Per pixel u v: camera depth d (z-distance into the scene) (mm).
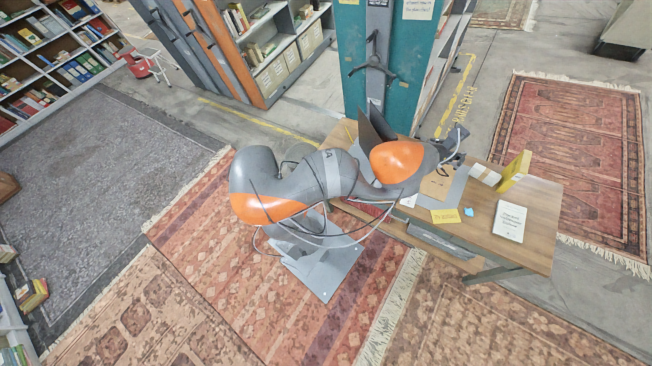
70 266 2092
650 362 1179
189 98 3280
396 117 1707
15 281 2107
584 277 1412
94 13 3758
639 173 1681
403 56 1293
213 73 2768
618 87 2122
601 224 1547
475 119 2206
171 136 2871
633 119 1920
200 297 1742
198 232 2054
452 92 2452
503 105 2234
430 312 1447
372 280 1603
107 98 3691
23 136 3499
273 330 1542
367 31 1247
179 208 2232
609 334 1259
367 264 1665
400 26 1172
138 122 3166
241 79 2514
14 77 3455
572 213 1613
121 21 5734
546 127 2022
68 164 2925
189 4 1889
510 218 955
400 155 514
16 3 3227
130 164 2716
